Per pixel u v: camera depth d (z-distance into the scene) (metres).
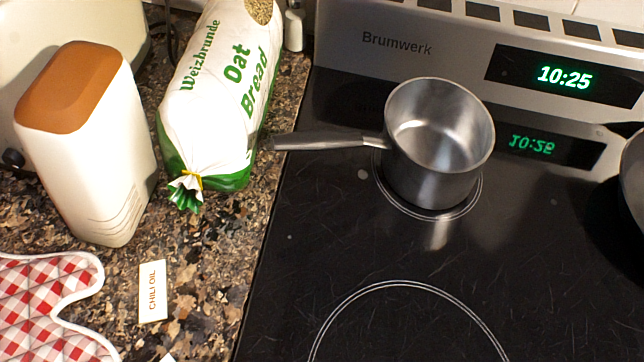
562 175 0.621
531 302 0.514
